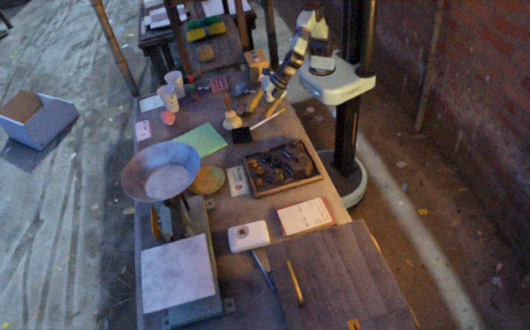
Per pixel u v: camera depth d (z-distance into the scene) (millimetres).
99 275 2077
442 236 1939
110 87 3442
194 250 889
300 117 2763
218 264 1079
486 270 1759
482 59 1690
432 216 2032
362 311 768
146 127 1569
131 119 3048
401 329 729
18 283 2098
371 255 852
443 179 2191
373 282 808
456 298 1697
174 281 841
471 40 1729
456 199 2081
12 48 4745
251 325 946
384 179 2257
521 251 1735
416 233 1977
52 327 1878
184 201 1127
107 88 3443
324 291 810
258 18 3980
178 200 1090
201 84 1736
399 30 2436
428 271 1821
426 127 2457
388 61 2722
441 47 2023
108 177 2615
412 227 2005
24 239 2333
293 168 1221
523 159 1586
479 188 2028
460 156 2149
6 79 4068
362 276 821
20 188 2682
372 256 850
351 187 1998
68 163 2787
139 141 1514
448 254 1863
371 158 2387
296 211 1149
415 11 2159
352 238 889
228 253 1099
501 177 1798
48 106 2893
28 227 2401
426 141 2417
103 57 3904
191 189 1272
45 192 2608
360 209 2134
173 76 1656
